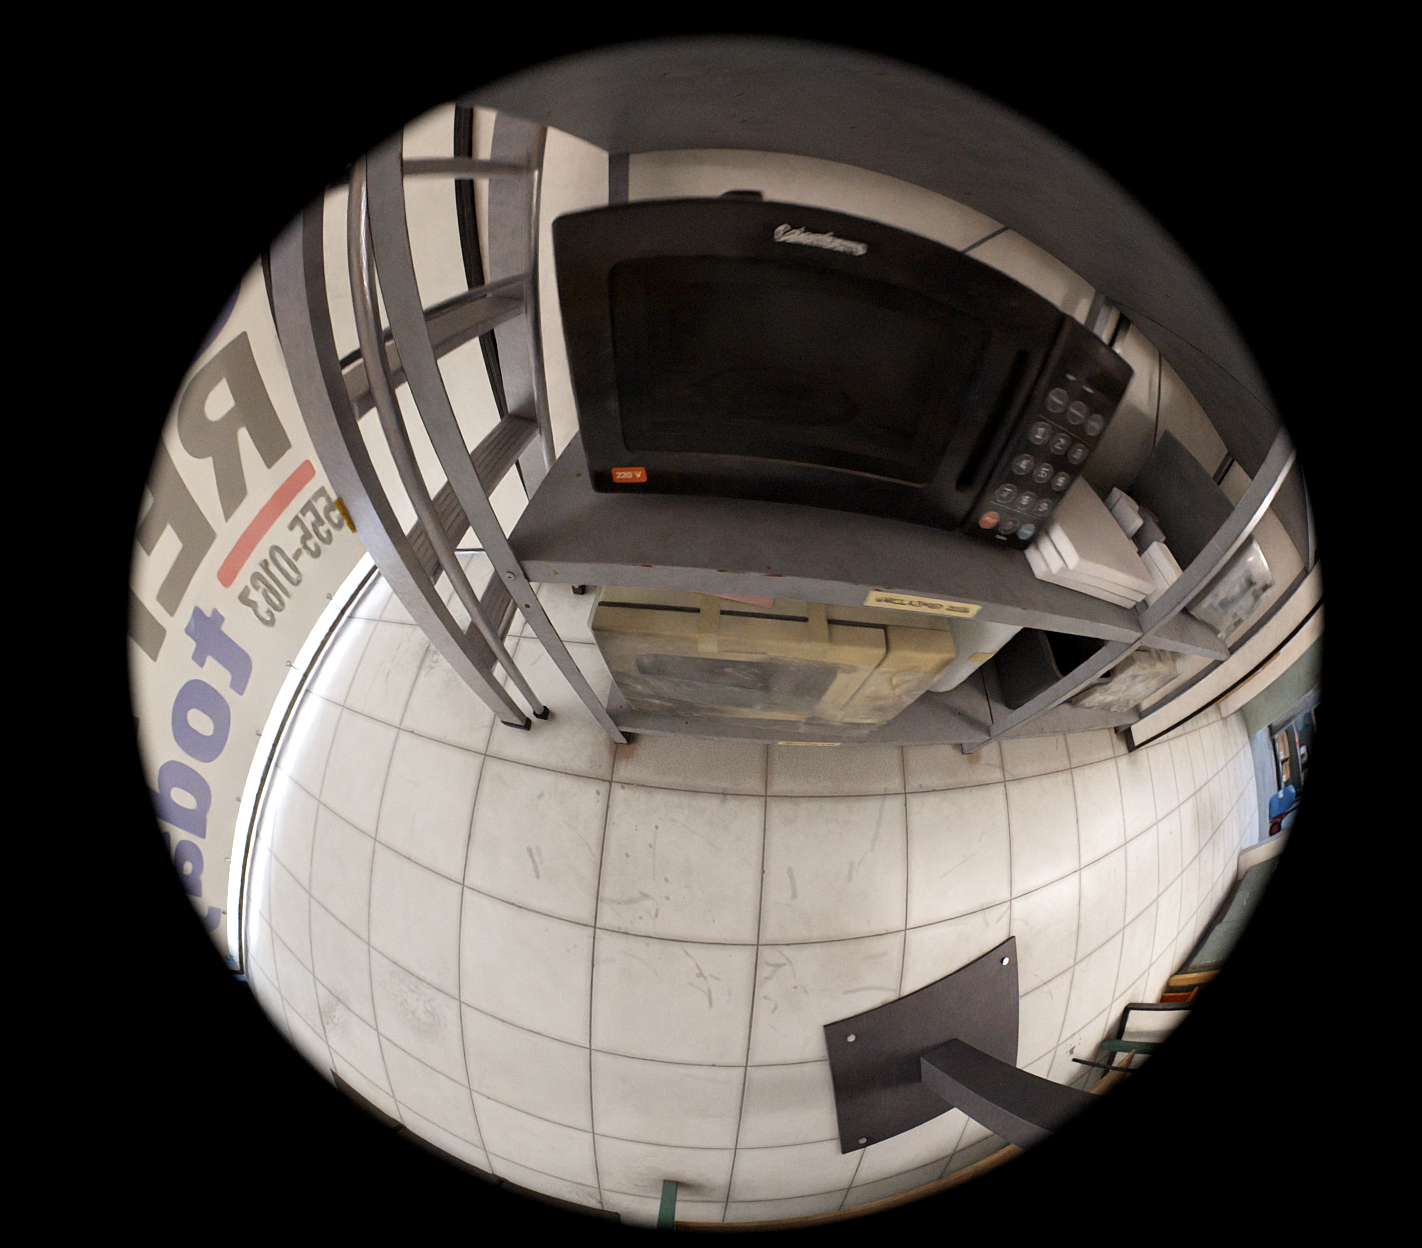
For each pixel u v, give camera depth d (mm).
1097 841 590
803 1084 340
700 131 129
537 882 579
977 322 147
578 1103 265
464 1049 285
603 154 181
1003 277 109
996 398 203
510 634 883
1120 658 351
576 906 564
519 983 441
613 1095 300
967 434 222
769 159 205
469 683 559
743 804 706
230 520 294
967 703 711
